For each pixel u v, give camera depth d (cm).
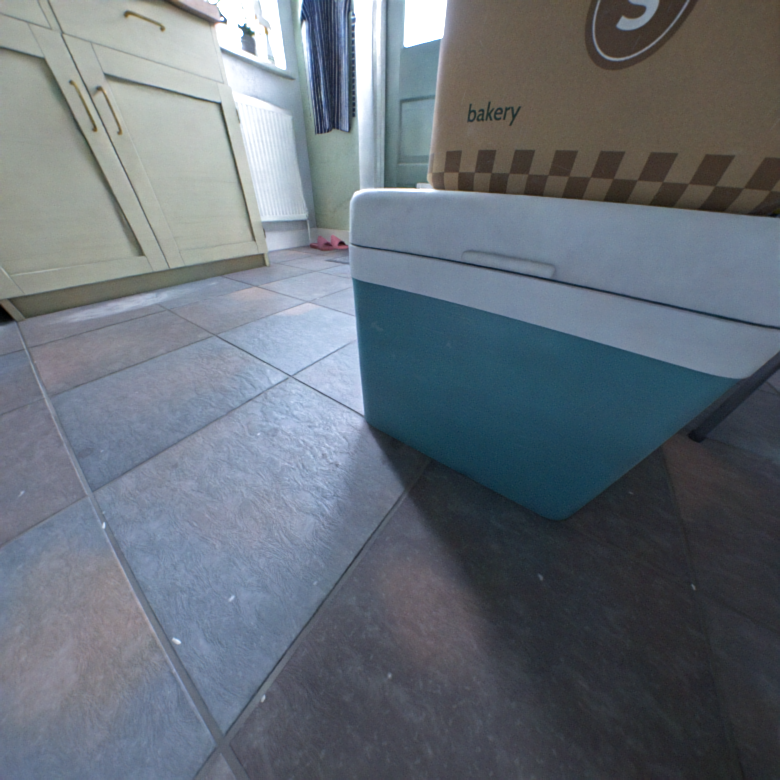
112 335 66.0
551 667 20.5
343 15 113.2
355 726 17.6
